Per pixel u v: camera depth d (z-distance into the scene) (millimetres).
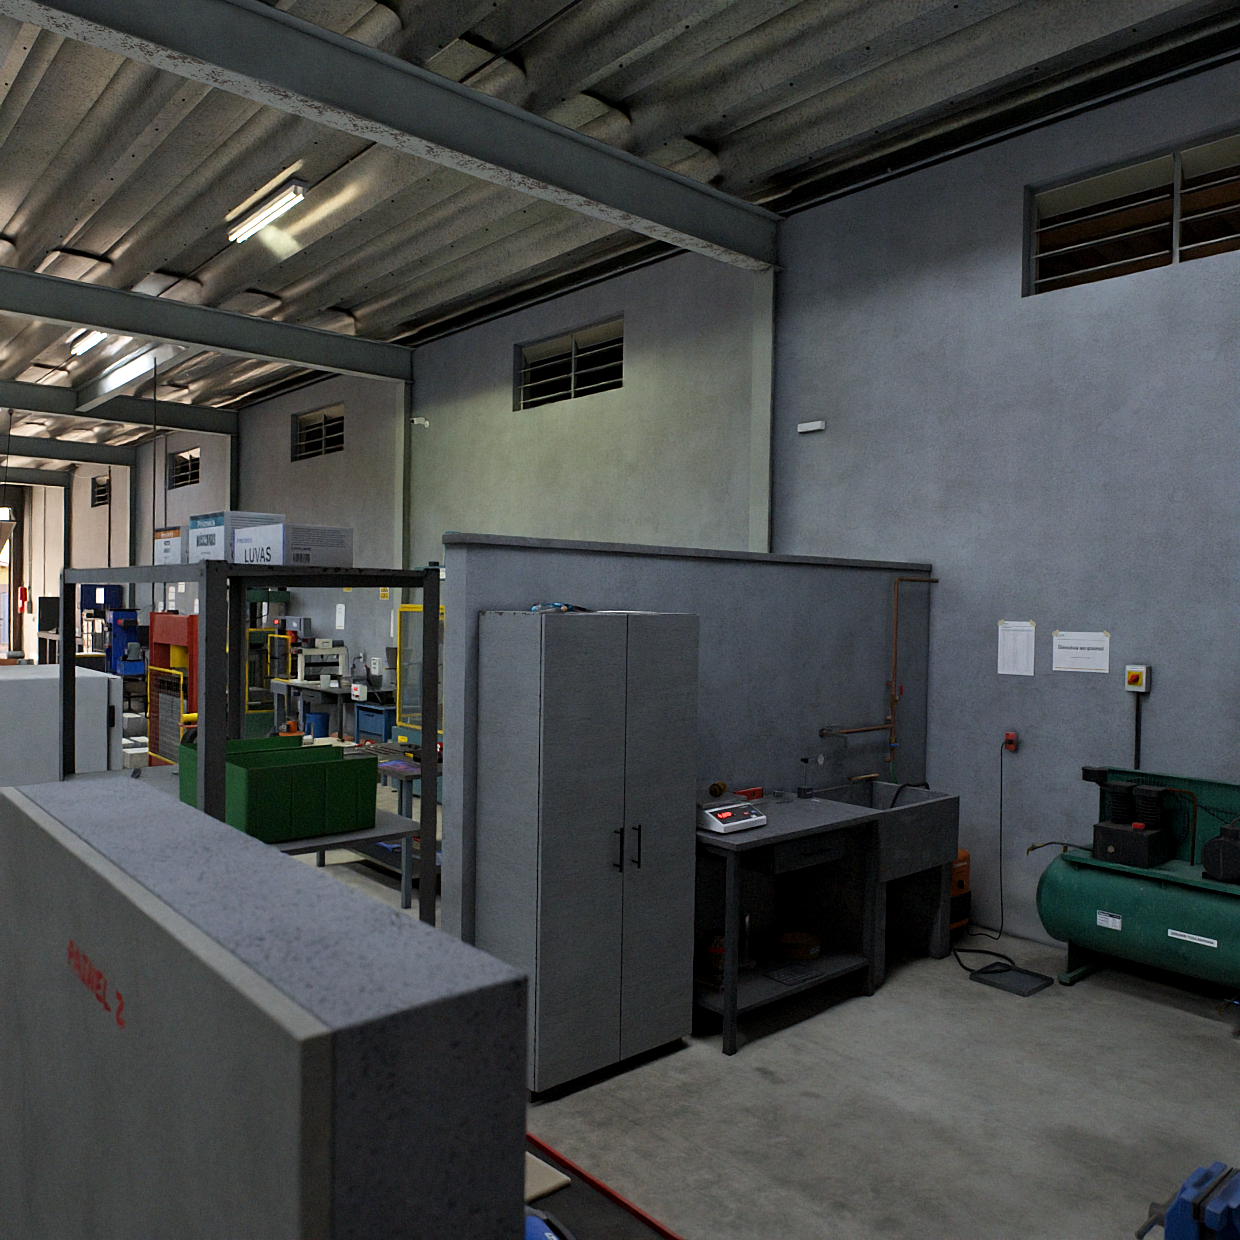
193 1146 694
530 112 5386
